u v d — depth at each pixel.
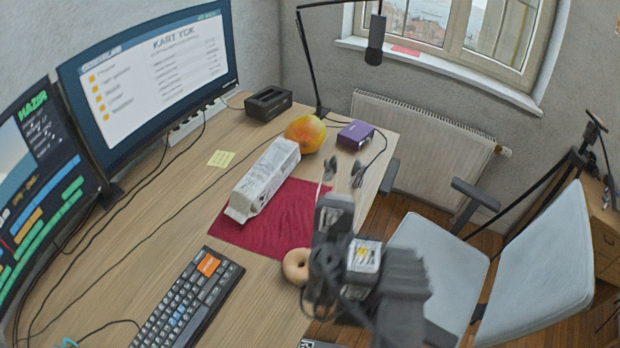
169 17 0.512
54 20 0.287
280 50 1.394
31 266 0.294
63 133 0.361
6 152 0.209
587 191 0.634
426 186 1.420
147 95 0.568
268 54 1.309
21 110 0.227
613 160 0.633
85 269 0.464
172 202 0.664
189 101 0.725
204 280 0.483
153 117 0.617
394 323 0.197
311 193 0.710
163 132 0.673
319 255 0.267
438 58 1.120
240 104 1.067
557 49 0.631
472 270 0.780
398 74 1.174
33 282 0.364
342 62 1.278
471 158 1.153
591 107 0.630
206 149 0.838
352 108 1.337
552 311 0.287
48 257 0.465
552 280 0.345
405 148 1.329
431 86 1.124
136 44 0.464
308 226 0.631
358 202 0.692
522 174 1.107
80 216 0.600
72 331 0.324
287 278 0.518
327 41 1.231
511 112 0.961
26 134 0.258
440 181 1.346
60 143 0.360
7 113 0.190
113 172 0.542
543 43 0.740
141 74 0.521
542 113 0.827
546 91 0.778
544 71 0.785
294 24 1.240
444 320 0.657
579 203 0.375
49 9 0.249
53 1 0.246
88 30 0.418
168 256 0.541
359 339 1.011
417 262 0.243
